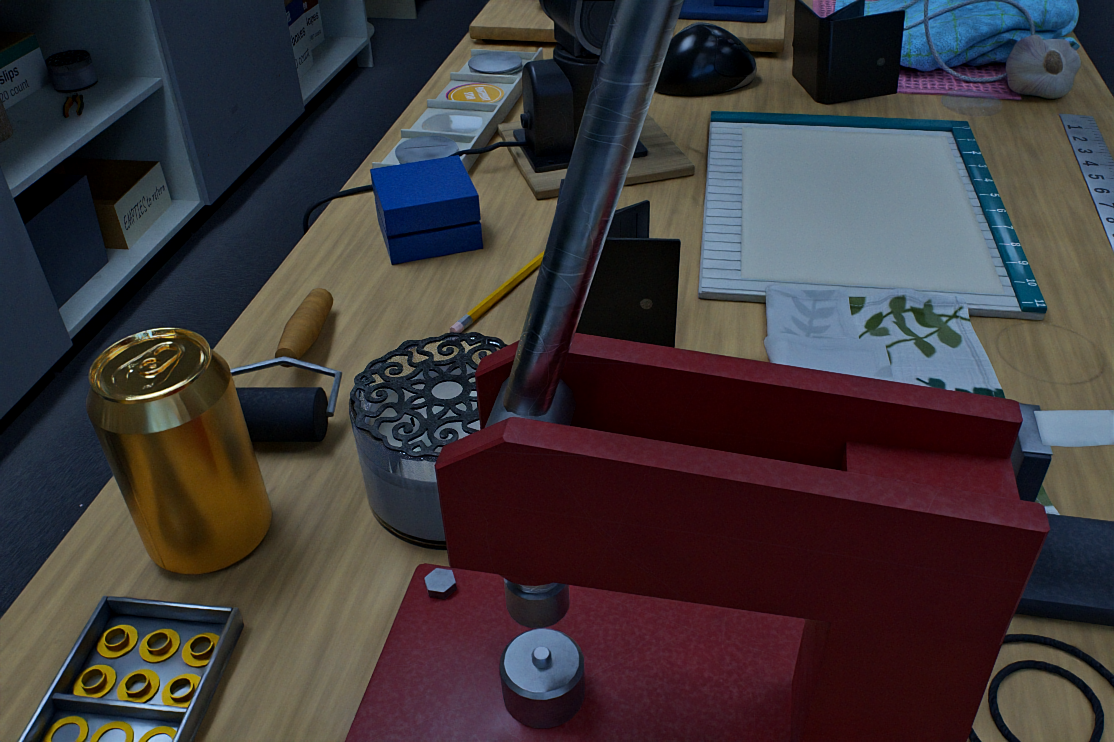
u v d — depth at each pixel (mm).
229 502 472
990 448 299
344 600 479
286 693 438
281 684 441
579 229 253
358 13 3404
